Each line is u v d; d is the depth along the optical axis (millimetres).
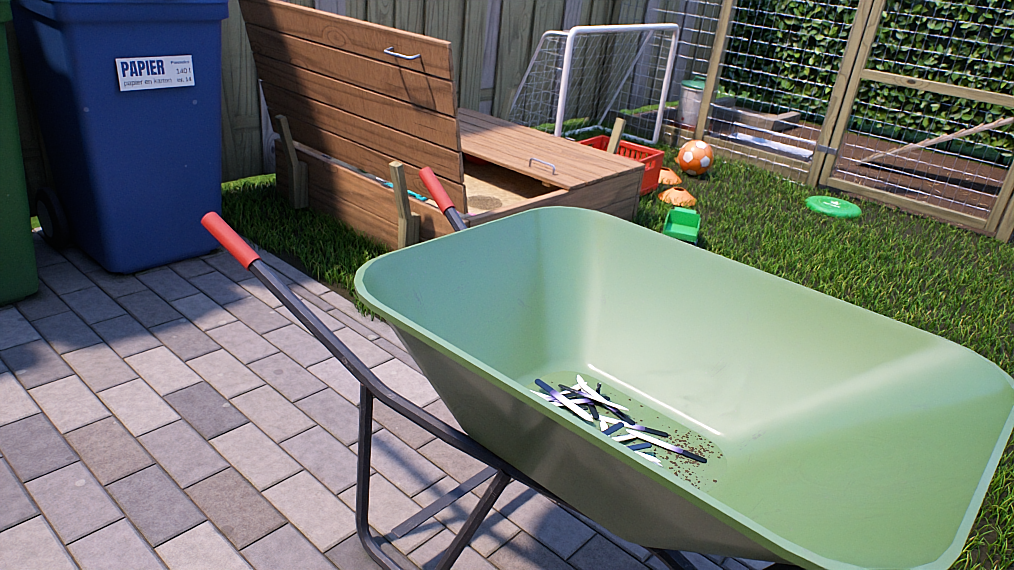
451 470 1582
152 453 1540
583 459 870
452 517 1455
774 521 907
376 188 2526
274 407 1720
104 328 1957
